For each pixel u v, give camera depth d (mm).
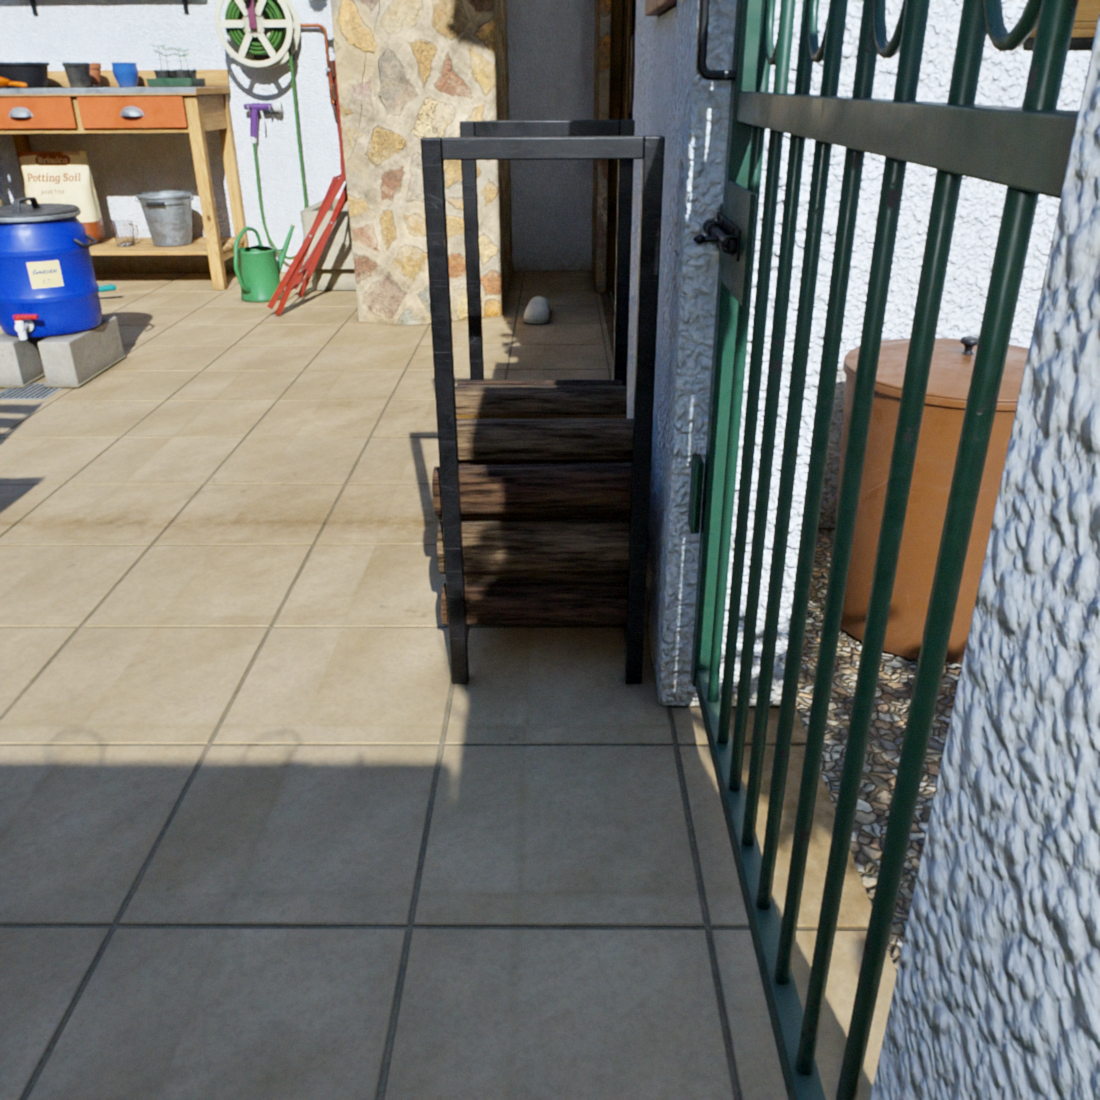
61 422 2753
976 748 356
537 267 4872
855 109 644
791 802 1291
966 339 1504
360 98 3500
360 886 1162
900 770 577
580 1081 934
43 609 1777
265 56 4454
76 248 3019
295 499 2236
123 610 1772
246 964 1060
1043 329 306
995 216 1801
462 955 1069
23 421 2772
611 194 4169
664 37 1507
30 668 1598
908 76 576
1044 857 306
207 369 3250
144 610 1771
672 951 1072
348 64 3465
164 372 3219
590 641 1663
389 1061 957
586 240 4813
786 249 884
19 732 1442
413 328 3764
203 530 2085
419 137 3552
